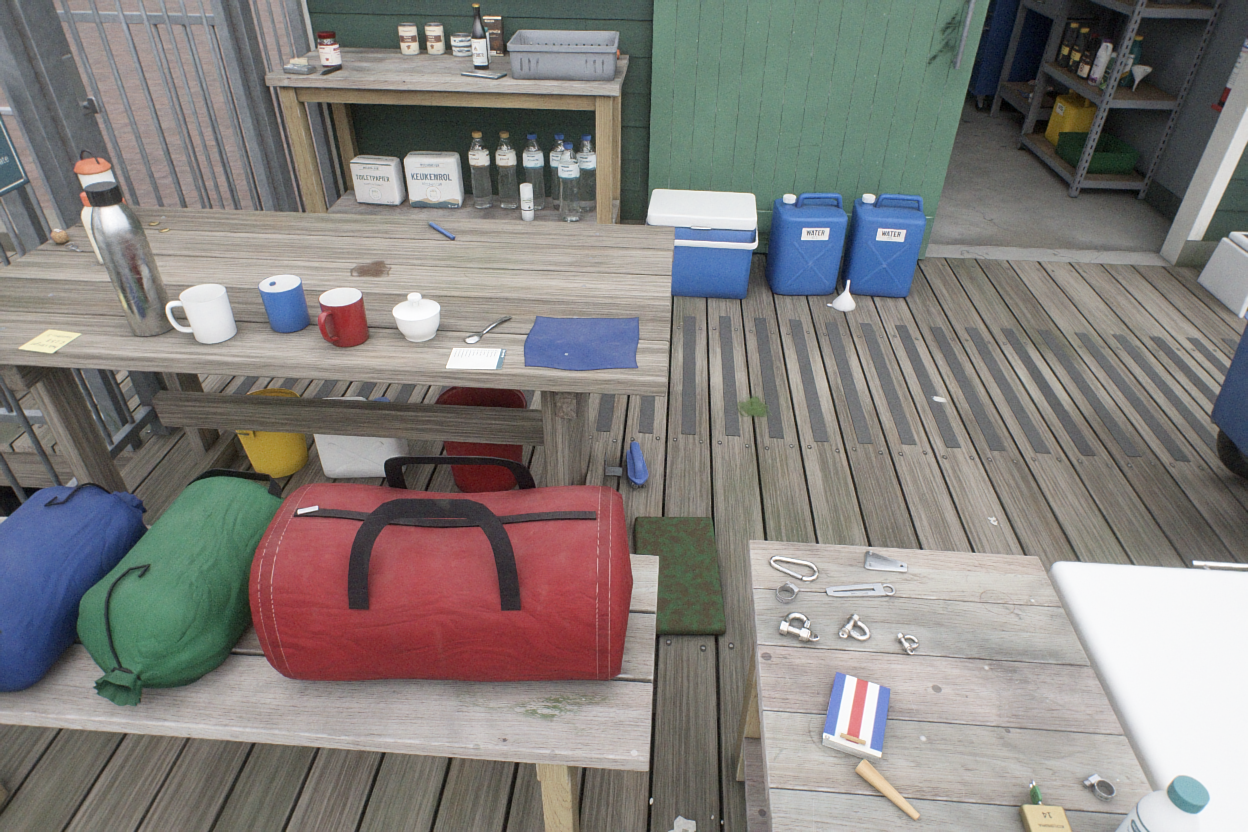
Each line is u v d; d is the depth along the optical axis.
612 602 1.153
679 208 3.225
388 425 2.025
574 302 1.714
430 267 1.849
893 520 2.257
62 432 1.816
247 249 1.921
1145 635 1.182
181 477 2.380
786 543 1.333
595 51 2.859
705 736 1.702
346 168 3.618
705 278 3.316
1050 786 0.989
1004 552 2.158
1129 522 2.260
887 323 3.203
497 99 2.973
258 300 1.706
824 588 1.252
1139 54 4.210
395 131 3.572
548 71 2.913
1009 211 4.217
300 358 1.515
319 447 2.312
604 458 2.379
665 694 1.785
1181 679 1.120
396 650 1.177
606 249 1.941
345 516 1.199
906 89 3.257
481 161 3.378
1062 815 0.939
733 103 3.339
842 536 2.202
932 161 3.419
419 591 1.142
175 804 1.569
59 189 2.075
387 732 1.206
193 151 3.304
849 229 3.417
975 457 2.497
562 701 1.253
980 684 1.110
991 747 1.032
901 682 1.111
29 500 1.372
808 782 0.991
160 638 1.182
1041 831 0.925
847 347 3.044
